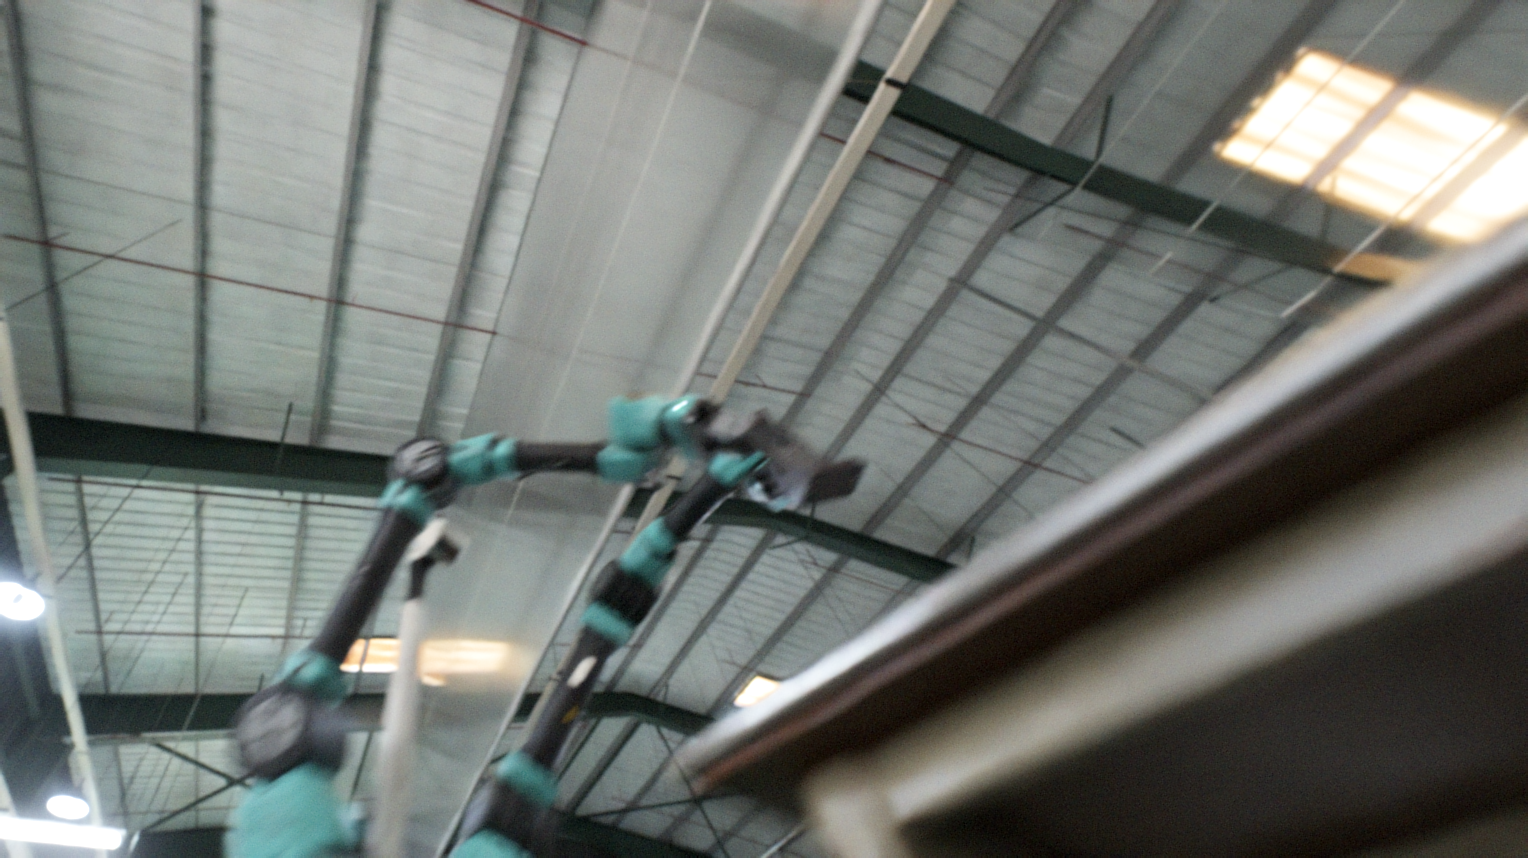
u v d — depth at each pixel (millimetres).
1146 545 299
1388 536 265
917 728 386
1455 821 490
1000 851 462
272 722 773
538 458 989
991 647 345
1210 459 279
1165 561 306
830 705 382
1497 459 251
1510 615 336
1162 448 291
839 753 410
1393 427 260
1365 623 267
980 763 350
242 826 696
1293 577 283
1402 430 261
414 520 974
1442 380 247
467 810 1014
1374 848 518
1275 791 454
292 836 675
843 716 384
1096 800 457
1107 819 476
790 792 441
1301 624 274
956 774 357
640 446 915
